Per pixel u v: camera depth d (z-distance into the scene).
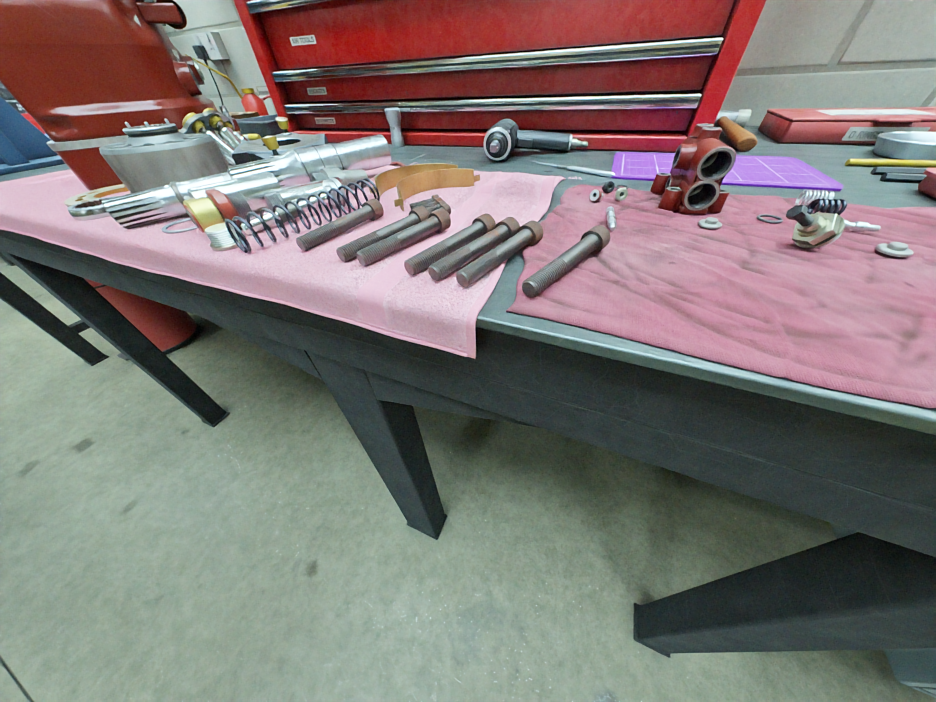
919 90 0.632
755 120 0.749
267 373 1.399
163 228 0.343
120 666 0.704
